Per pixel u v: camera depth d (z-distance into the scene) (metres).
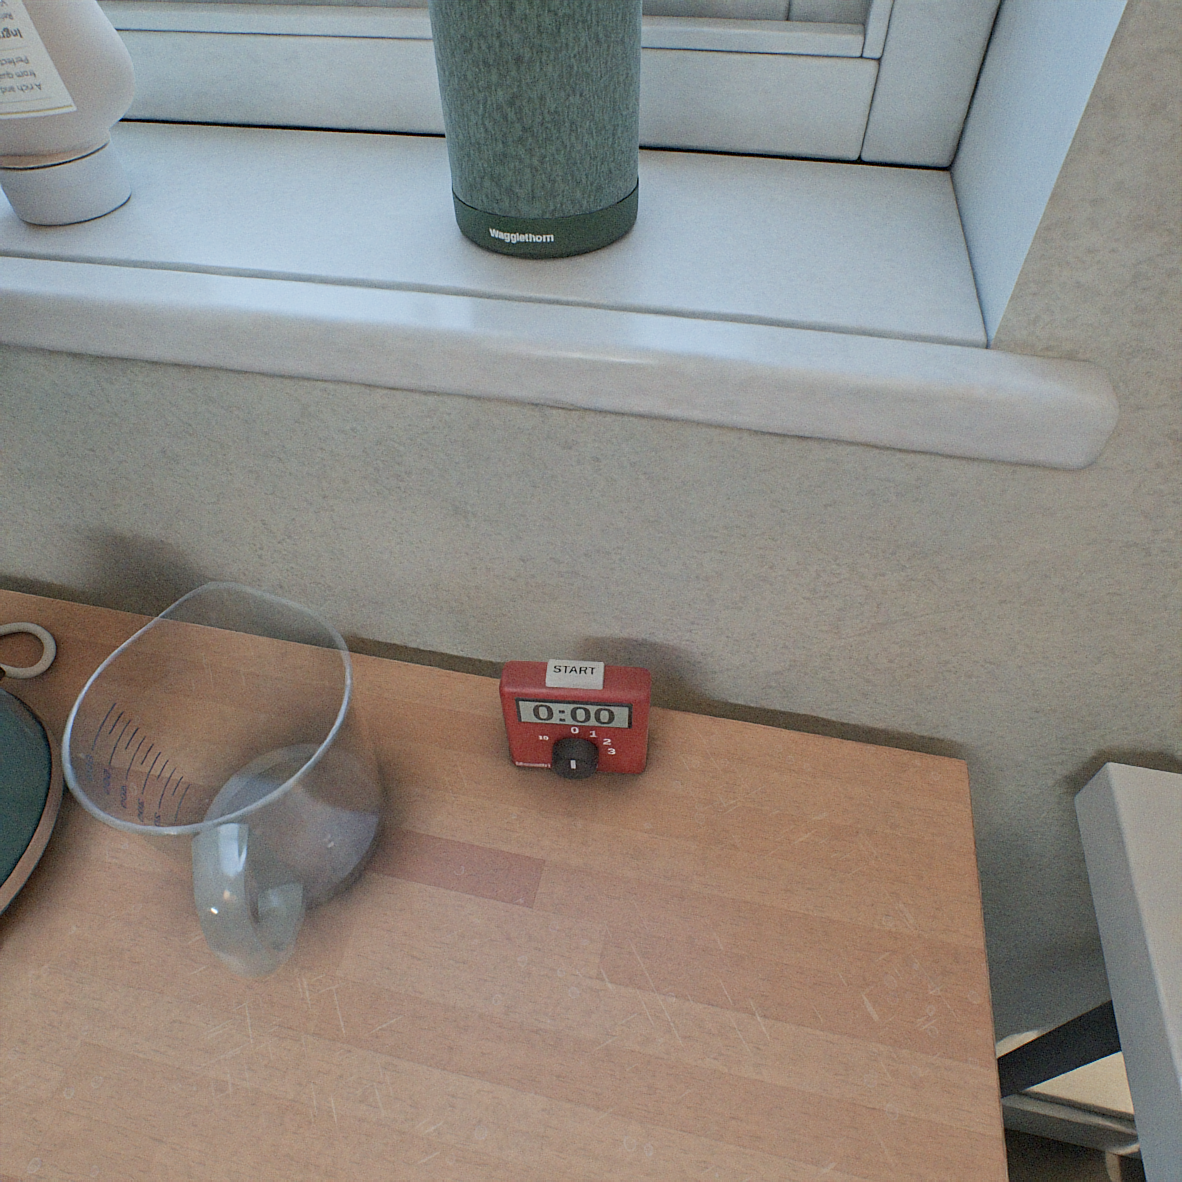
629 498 0.373
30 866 0.362
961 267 0.316
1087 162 0.232
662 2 0.379
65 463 0.447
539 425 0.353
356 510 0.422
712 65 0.372
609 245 0.332
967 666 0.406
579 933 0.359
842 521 0.355
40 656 0.470
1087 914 0.573
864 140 0.384
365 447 0.386
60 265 0.332
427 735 0.429
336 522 0.433
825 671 0.434
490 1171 0.300
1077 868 0.529
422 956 0.353
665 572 0.405
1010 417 0.261
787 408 0.278
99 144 0.351
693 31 0.365
